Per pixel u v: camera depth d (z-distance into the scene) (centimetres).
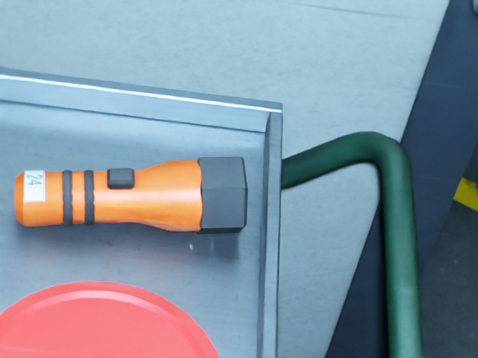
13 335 67.5
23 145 89.3
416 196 109.4
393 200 86.7
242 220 83.7
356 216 112.5
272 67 99.2
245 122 92.4
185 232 86.2
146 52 98.6
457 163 106.0
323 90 100.9
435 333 190.0
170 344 68.5
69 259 83.4
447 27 94.7
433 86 99.3
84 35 97.5
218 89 101.3
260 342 78.8
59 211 82.6
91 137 90.6
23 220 82.6
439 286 195.9
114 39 97.7
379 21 95.1
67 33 97.4
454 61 97.2
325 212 112.3
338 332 125.4
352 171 108.0
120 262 83.8
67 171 83.6
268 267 82.0
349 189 109.8
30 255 83.2
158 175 83.4
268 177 87.1
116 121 92.0
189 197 82.8
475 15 93.7
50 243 84.1
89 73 100.6
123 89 90.6
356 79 99.8
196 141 91.7
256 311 82.7
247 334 81.4
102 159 89.4
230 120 92.3
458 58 97.0
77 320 68.7
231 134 92.6
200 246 85.6
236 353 80.4
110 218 83.5
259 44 97.4
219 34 96.8
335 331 125.4
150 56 98.9
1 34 97.8
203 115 92.0
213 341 80.8
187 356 68.1
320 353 129.2
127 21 96.2
